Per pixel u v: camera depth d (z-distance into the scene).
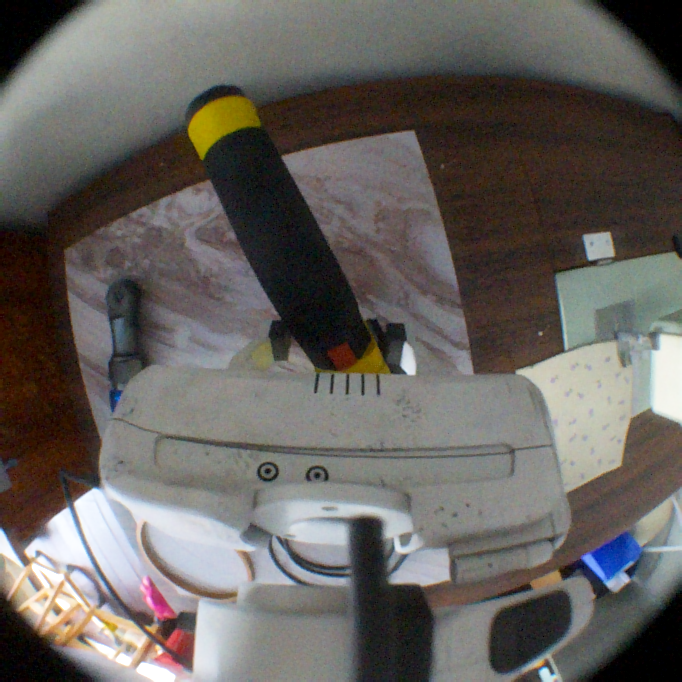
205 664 0.050
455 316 0.269
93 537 1.202
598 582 1.098
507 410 0.131
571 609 0.055
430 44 0.223
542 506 0.098
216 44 0.180
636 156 0.241
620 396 0.267
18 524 0.192
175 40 0.156
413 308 0.270
